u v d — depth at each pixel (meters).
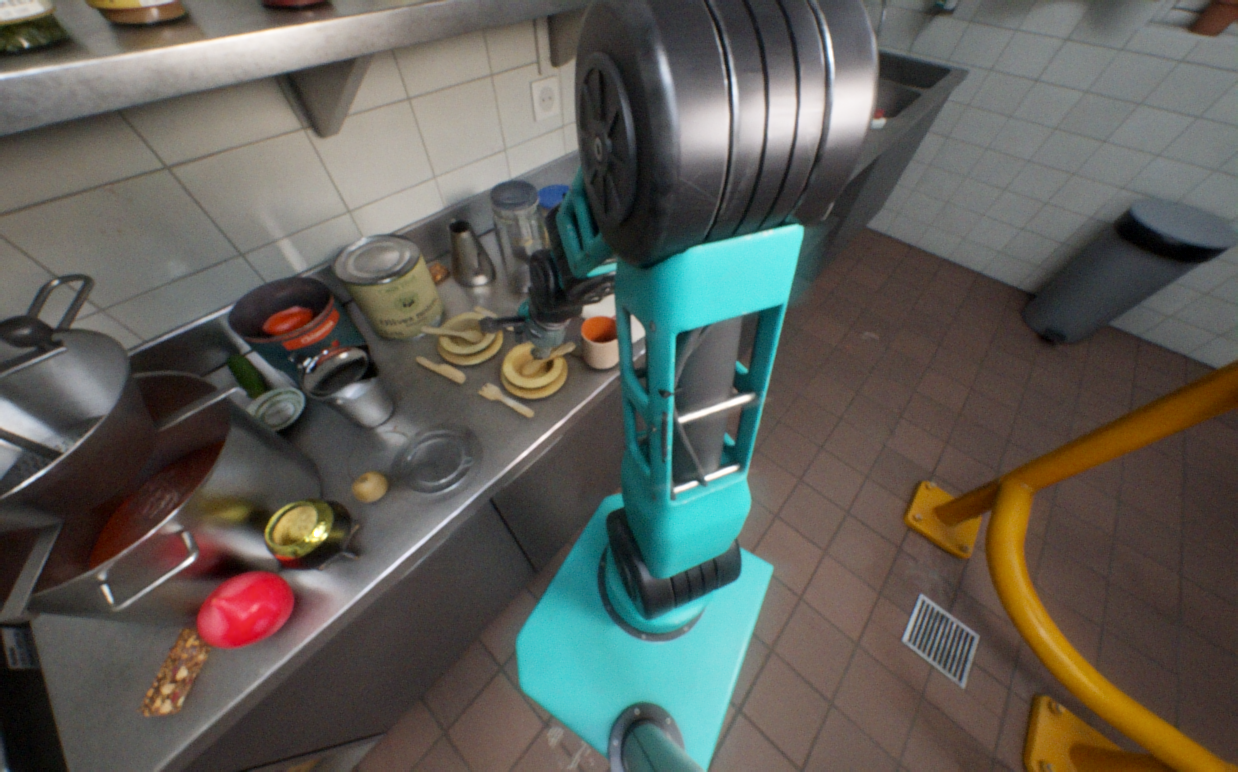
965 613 1.374
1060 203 2.110
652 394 0.225
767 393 1.907
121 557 0.398
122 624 0.529
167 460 0.626
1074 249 2.177
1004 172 2.180
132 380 0.416
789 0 0.132
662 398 0.219
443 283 0.950
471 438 0.706
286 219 0.742
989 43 1.950
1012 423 1.849
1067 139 1.966
